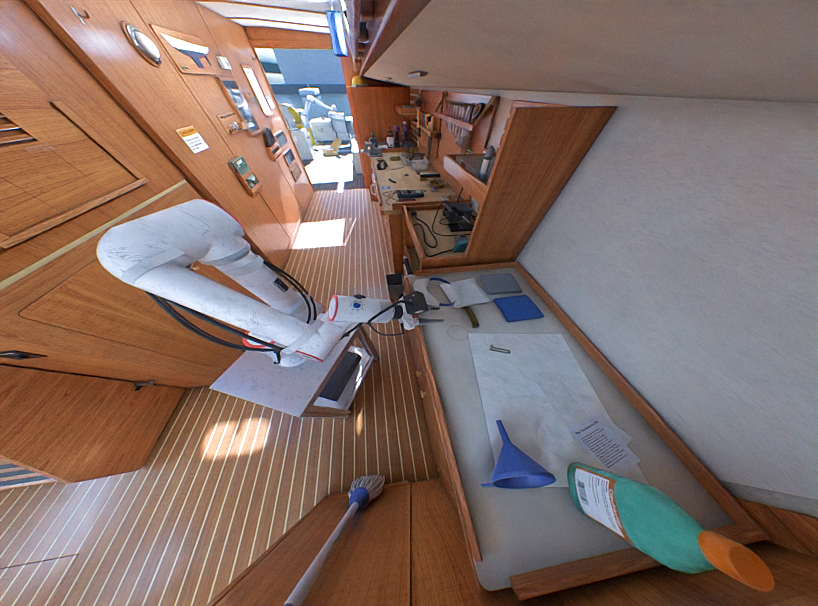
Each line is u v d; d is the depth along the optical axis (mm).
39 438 750
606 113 475
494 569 348
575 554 359
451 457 428
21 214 629
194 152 1261
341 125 5725
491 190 606
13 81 654
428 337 666
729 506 387
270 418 1176
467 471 436
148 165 1029
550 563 352
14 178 627
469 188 732
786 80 222
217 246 453
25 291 623
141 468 1023
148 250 363
